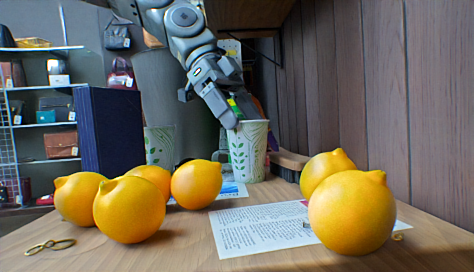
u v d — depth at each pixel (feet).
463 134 0.834
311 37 2.094
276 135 3.679
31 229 1.110
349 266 0.726
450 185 0.898
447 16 0.861
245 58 5.135
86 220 1.034
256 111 1.786
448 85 0.874
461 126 0.839
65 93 7.046
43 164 7.437
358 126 1.479
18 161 6.460
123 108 1.617
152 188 0.899
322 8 1.840
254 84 5.180
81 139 1.447
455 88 0.849
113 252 0.852
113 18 7.057
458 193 0.870
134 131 1.692
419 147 1.030
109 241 0.938
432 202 0.984
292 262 0.725
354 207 0.650
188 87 1.888
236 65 1.691
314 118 2.162
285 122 3.164
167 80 2.275
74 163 7.496
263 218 1.043
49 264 0.803
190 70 1.651
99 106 1.466
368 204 0.647
